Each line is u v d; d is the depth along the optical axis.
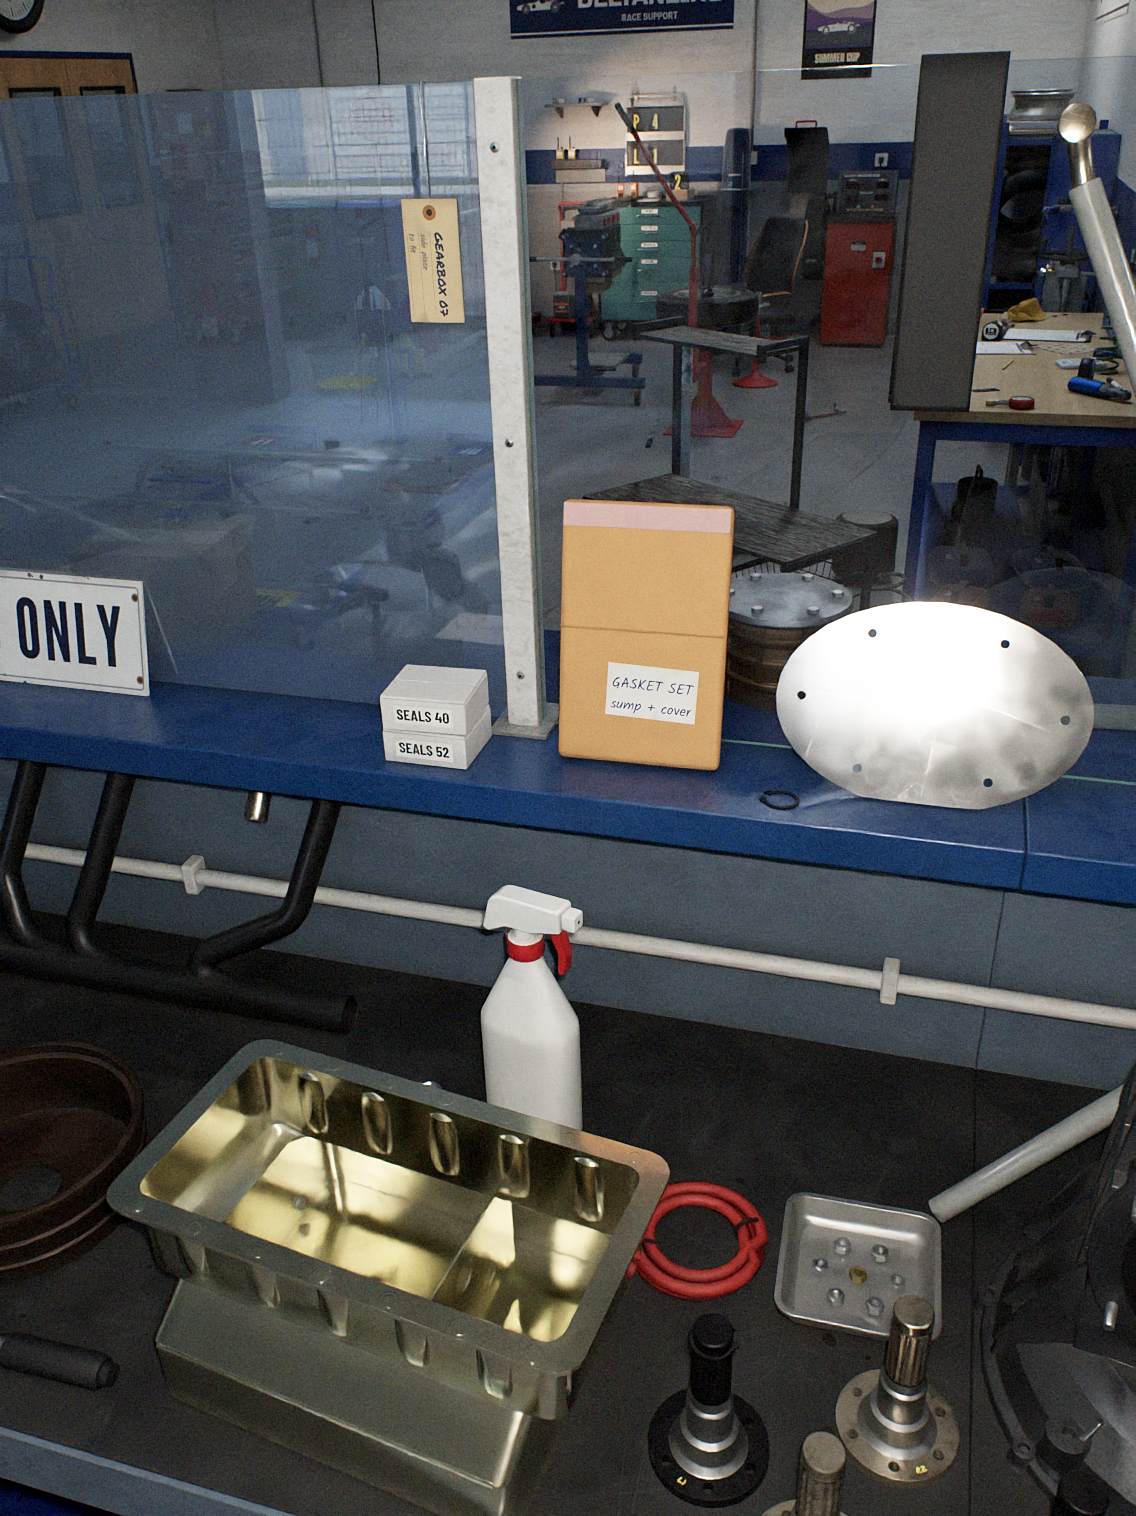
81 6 8.607
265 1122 1.120
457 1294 0.970
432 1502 0.906
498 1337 0.838
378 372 8.585
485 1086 1.307
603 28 9.319
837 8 8.836
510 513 1.167
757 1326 1.045
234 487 6.450
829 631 1.126
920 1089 1.283
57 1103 1.287
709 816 1.119
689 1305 1.065
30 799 1.467
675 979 1.369
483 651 1.453
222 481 6.337
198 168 9.483
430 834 1.374
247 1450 0.964
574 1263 1.102
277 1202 1.114
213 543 1.452
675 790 1.154
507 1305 1.066
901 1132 1.232
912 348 1.002
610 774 1.185
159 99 9.486
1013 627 1.082
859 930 1.271
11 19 7.816
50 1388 1.016
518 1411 0.880
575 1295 1.073
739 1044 1.351
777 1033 1.363
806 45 8.995
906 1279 1.070
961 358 0.995
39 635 1.391
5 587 1.387
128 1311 1.078
